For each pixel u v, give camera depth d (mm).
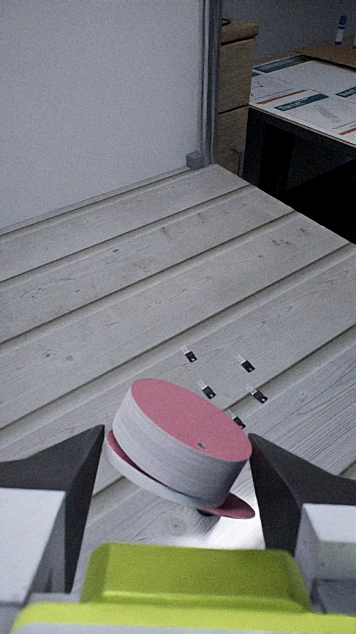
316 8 1519
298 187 2118
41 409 462
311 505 97
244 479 402
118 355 515
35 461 113
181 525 374
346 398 465
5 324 557
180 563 64
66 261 653
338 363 500
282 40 1505
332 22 1609
